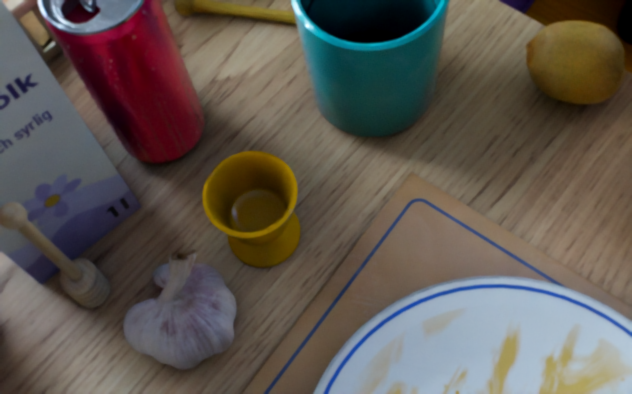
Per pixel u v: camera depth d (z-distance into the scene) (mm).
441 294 408
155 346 397
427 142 471
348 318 426
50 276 453
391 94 428
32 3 455
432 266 434
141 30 374
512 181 456
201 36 517
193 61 509
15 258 418
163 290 392
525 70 487
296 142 478
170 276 385
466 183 458
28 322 444
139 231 462
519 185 455
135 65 388
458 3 512
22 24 473
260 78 500
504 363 400
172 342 396
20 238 409
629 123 466
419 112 465
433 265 434
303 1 427
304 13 400
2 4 300
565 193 450
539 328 401
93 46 368
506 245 436
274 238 418
